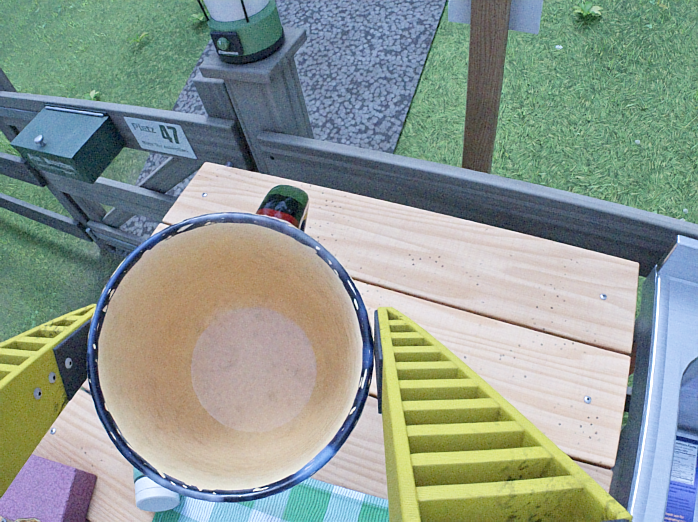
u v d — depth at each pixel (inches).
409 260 21.87
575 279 20.23
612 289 19.69
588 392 17.32
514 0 38.35
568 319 19.20
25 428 4.06
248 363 8.20
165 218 25.31
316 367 8.30
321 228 23.56
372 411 18.07
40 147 35.18
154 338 7.04
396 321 5.53
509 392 17.80
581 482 2.83
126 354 6.04
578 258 20.81
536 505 2.84
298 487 16.56
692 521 20.03
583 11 62.75
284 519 15.92
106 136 36.54
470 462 3.13
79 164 34.70
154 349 7.08
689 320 18.20
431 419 3.82
